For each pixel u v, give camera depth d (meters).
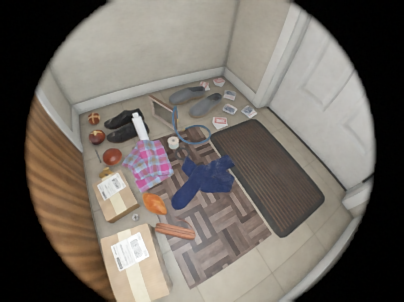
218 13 0.928
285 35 0.743
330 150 0.864
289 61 0.885
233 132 1.008
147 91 1.144
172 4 0.769
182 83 1.244
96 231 0.626
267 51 0.903
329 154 0.878
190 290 0.542
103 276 0.495
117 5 0.640
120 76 0.963
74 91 0.872
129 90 1.063
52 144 0.539
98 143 0.857
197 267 0.590
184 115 1.062
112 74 0.925
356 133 0.693
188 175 0.804
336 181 0.867
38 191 0.362
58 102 0.732
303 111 0.941
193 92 1.110
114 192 0.674
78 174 0.686
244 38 1.013
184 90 1.096
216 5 0.878
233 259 0.615
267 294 0.542
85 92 0.917
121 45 0.821
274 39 0.825
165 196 0.743
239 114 1.114
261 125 1.068
